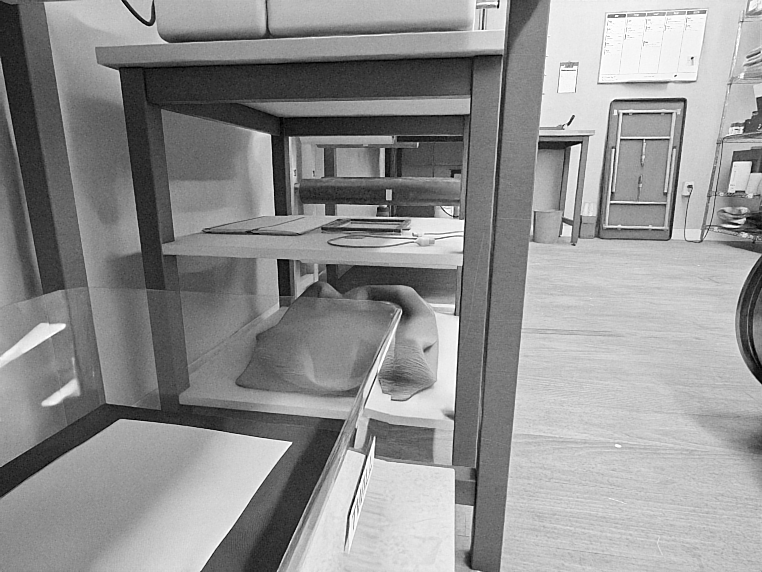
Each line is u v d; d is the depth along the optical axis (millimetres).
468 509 725
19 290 623
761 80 3665
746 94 3705
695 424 983
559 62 3870
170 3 653
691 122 3816
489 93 604
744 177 3420
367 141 1418
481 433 562
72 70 691
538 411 1033
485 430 559
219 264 1158
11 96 556
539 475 810
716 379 1206
